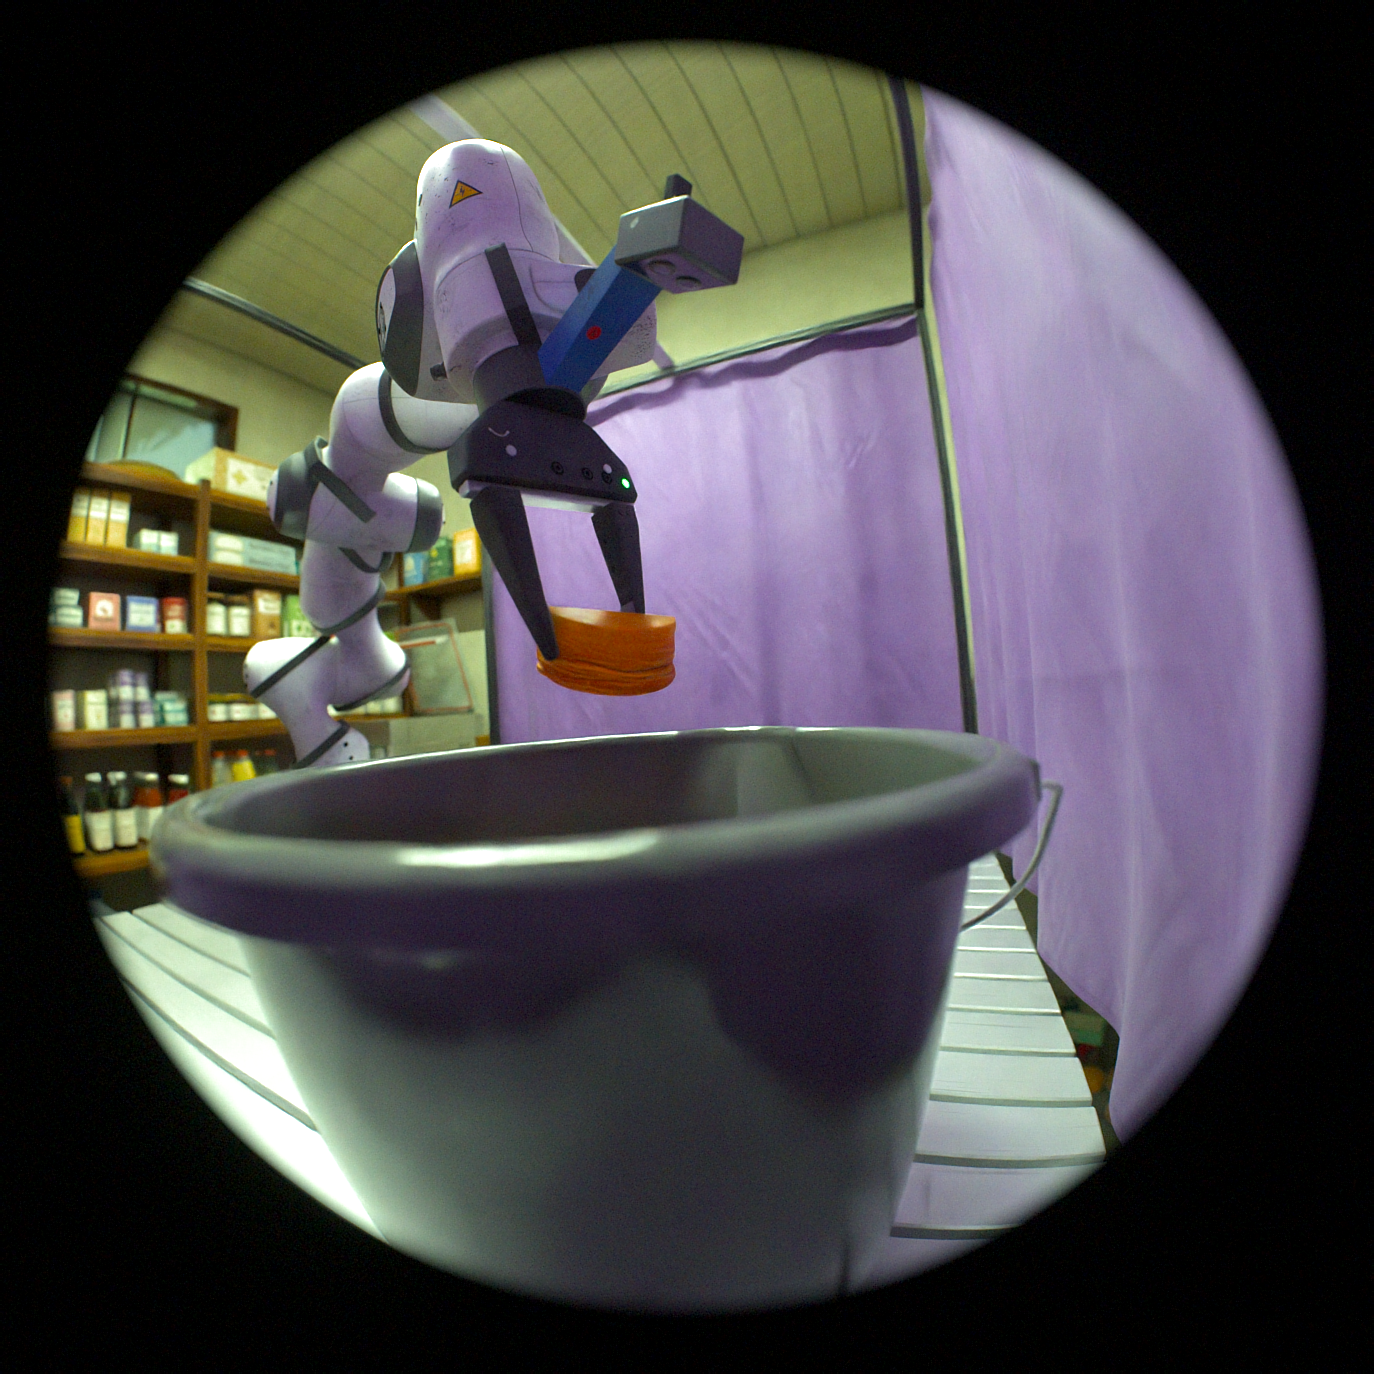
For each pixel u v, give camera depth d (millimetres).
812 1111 128
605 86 1211
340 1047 120
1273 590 136
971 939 544
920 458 1087
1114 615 348
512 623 1474
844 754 341
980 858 120
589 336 272
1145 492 238
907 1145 167
